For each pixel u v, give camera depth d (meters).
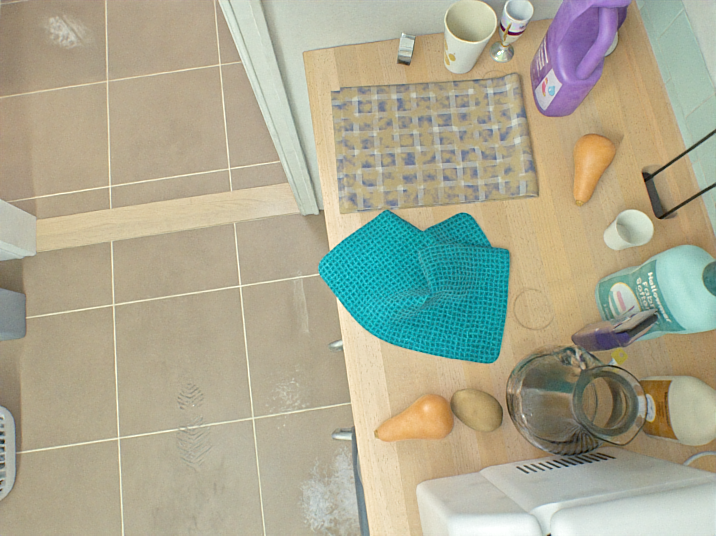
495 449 0.774
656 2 0.842
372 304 0.817
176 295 1.752
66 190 1.849
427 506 0.657
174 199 1.838
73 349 1.709
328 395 1.665
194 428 1.644
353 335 0.818
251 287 1.754
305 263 1.773
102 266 1.778
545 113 0.896
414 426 0.732
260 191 1.836
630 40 0.918
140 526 1.574
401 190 0.871
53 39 2.007
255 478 1.605
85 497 1.595
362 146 0.892
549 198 0.871
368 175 0.879
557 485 0.588
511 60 0.937
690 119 0.806
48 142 1.897
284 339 1.710
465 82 0.918
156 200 1.836
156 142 1.891
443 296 0.810
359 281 0.835
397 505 0.756
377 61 0.939
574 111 0.911
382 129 0.899
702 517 0.475
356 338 0.817
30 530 1.573
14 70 1.975
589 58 0.749
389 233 0.851
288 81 1.037
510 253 0.848
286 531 1.567
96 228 1.809
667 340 0.811
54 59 1.984
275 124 1.173
